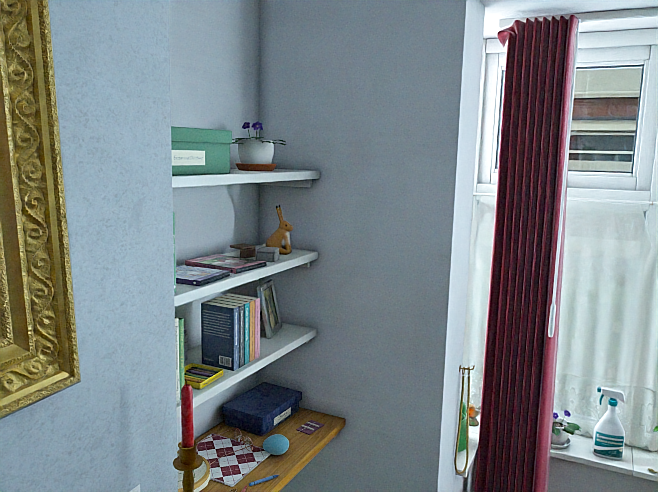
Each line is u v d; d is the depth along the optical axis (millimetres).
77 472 937
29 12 744
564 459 2237
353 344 1910
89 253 918
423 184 1731
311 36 1832
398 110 1735
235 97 1825
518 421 2167
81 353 922
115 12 921
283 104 1910
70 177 873
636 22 1976
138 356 1038
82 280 911
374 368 1887
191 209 1683
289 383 2047
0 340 765
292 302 1996
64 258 813
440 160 1698
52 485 895
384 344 1859
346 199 1852
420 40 1678
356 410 1938
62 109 849
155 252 1053
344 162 1838
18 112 752
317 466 2040
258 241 2023
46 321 815
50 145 783
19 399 774
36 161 778
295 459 1688
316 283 1943
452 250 1726
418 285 1780
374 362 1884
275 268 1678
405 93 1719
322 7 1802
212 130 1387
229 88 1793
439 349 1777
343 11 1772
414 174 1739
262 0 1894
